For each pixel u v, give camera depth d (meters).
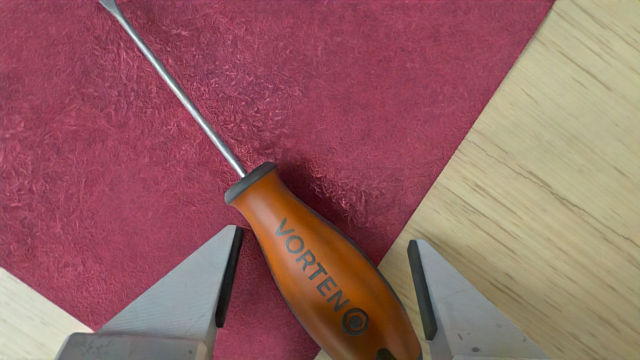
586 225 0.144
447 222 0.141
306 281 0.110
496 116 0.143
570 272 0.143
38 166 0.131
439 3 0.139
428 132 0.138
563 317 0.143
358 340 0.110
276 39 0.136
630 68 0.146
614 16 0.146
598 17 0.146
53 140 0.131
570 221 0.144
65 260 0.131
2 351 0.132
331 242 0.114
